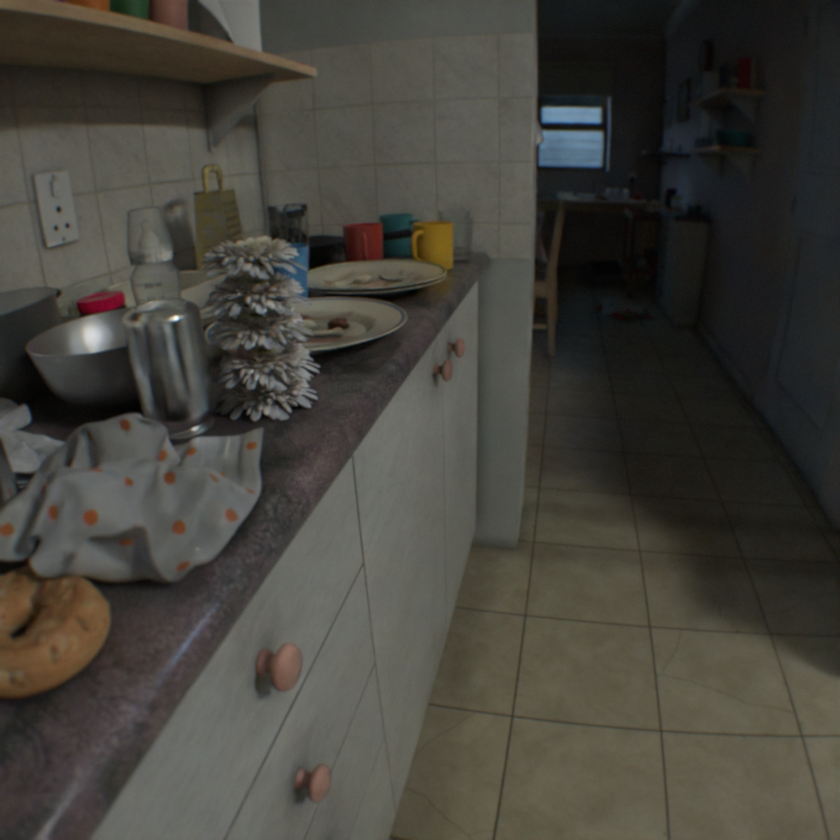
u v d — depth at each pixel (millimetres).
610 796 988
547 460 2233
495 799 1003
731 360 3056
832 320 1826
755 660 1262
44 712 219
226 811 353
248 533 352
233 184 1296
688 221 3574
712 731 1096
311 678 506
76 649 237
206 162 1177
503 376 1508
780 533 1718
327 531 528
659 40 4806
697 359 3282
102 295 634
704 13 3344
